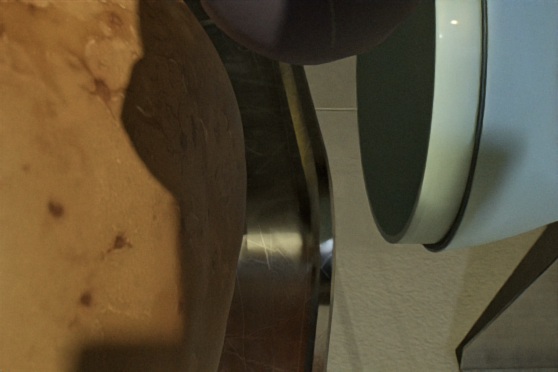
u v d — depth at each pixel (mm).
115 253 111
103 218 110
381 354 1234
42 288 105
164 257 117
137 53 121
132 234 113
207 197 133
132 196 114
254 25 75
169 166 120
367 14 74
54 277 106
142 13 126
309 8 73
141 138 117
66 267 107
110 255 110
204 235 130
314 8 73
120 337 110
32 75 111
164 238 117
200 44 137
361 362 1222
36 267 105
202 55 136
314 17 73
